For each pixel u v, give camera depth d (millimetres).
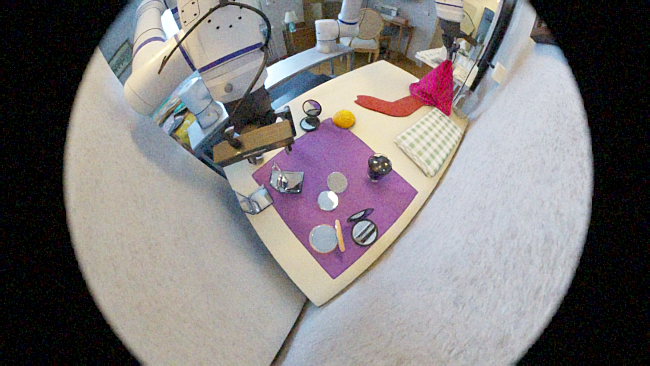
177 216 183
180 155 300
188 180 287
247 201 384
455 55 412
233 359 63
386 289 186
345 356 88
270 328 172
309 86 1247
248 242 394
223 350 67
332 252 338
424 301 102
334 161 434
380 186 399
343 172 419
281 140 194
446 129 460
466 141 405
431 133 450
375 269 301
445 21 209
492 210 106
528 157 69
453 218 189
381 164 334
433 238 203
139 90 82
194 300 102
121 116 79
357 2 551
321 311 272
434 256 160
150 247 89
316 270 322
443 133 452
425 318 79
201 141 687
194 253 171
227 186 546
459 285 80
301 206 386
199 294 118
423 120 476
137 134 132
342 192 393
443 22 219
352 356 83
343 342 118
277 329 182
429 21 1199
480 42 2231
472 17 887
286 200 394
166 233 134
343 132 469
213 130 716
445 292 88
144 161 142
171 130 836
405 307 116
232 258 266
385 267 269
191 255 161
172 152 262
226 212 397
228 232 331
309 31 1768
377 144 455
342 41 1588
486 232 96
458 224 163
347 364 72
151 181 149
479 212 131
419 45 1711
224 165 198
